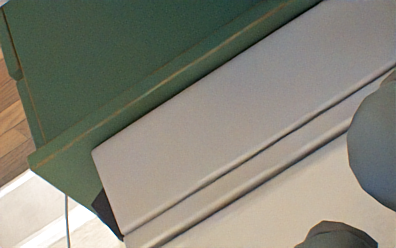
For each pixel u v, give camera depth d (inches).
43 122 37.53
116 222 34.26
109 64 37.28
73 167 37.04
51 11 40.59
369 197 34.76
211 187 32.70
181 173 33.61
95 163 35.85
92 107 36.60
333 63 32.73
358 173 3.97
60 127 36.93
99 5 39.25
